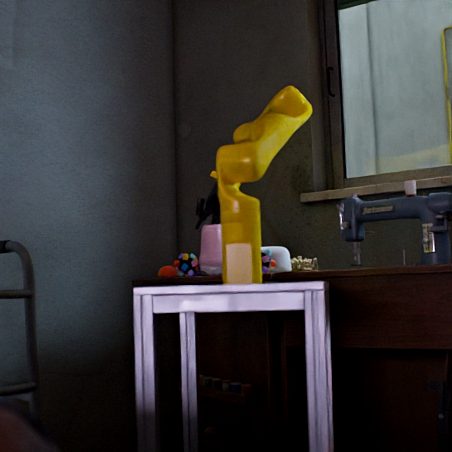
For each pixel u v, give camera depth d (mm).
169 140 3004
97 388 2614
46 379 2446
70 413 2512
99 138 2710
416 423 2249
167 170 2982
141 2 2933
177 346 2952
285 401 2057
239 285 1499
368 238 2457
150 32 2962
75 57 2646
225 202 1718
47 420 2435
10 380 2336
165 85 3009
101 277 2670
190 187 2963
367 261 2456
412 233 2358
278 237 2685
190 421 1935
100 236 2680
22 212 2423
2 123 2384
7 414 641
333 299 1976
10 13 2434
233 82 2848
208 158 2910
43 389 2433
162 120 2980
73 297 2563
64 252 2547
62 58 2598
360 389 2376
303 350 2134
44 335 2454
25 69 2470
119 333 2717
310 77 2639
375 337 1893
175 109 3033
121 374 2708
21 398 1788
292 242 2647
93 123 2692
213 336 2343
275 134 1843
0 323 2325
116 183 2760
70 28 2636
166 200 2965
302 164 2634
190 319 1948
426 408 2231
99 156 2704
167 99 3012
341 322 1957
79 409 2544
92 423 2583
